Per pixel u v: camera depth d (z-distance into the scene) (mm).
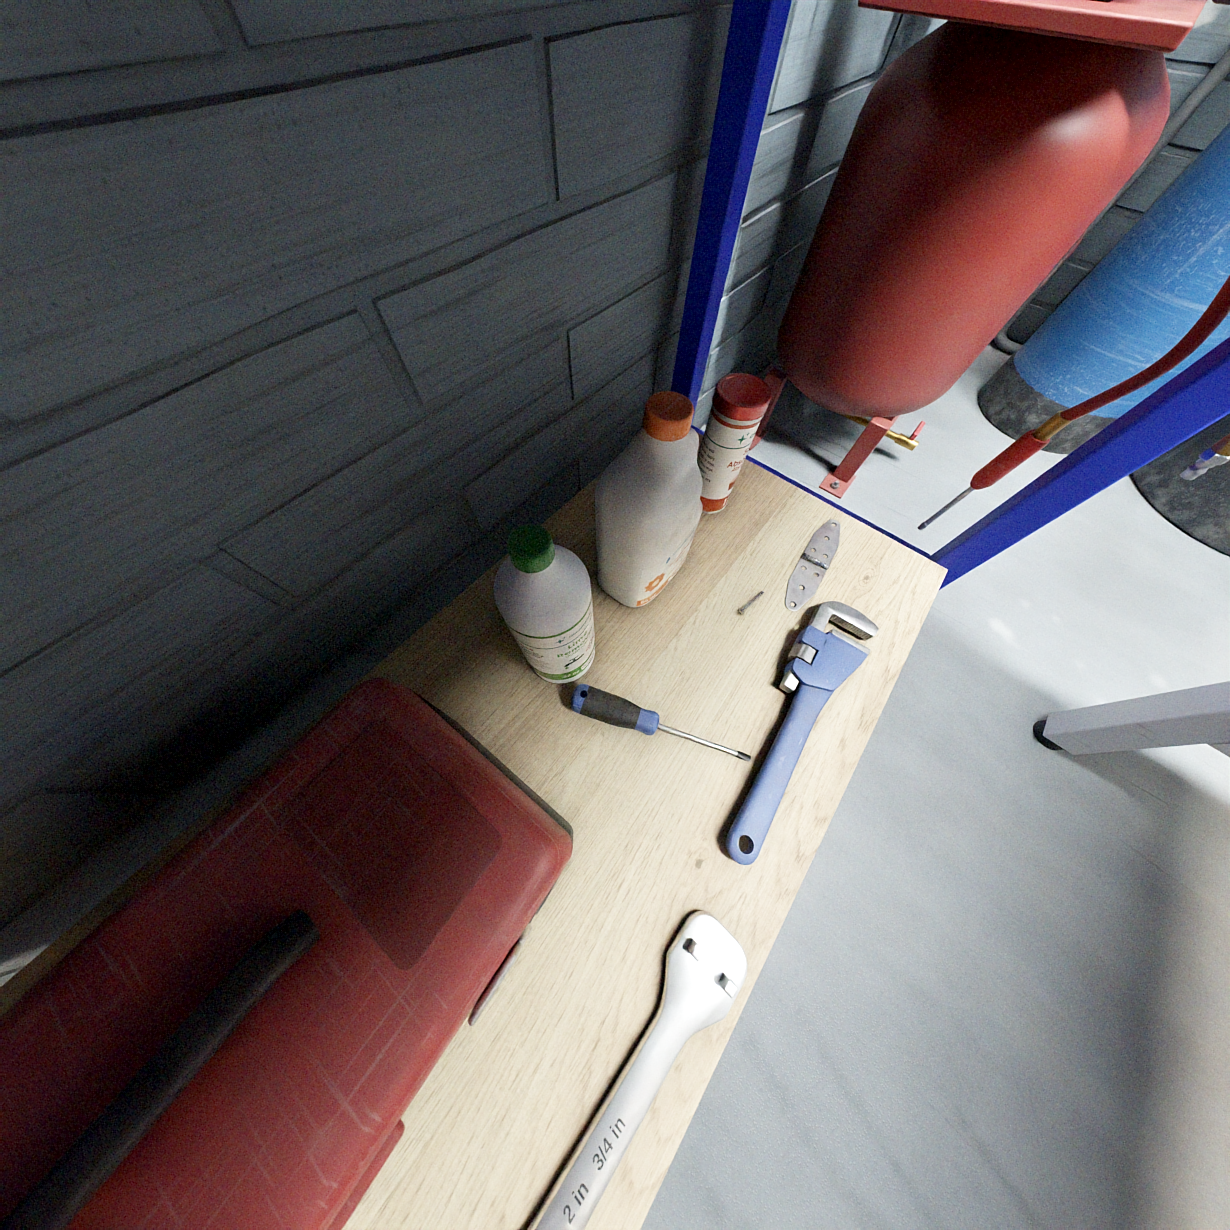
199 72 186
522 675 479
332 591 410
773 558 573
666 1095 316
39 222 175
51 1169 171
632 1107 304
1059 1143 440
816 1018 483
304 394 291
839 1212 413
